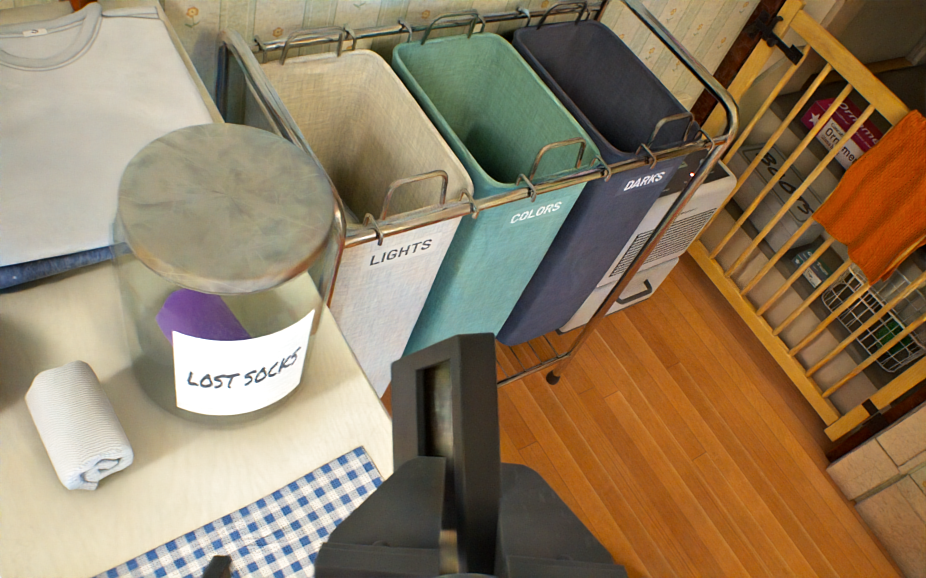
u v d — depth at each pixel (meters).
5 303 0.636
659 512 1.724
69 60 0.767
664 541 1.684
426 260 1.074
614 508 1.698
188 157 0.523
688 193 1.322
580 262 1.400
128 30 0.811
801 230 1.831
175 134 0.531
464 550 0.255
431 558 0.209
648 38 1.621
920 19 2.407
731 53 1.840
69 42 0.784
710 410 1.939
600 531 1.656
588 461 1.751
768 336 2.005
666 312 2.096
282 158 0.547
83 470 0.535
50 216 0.646
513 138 1.291
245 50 0.939
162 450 0.604
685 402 1.931
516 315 1.504
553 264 1.364
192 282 0.476
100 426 0.547
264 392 0.594
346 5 1.121
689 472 1.810
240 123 1.202
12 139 0.685
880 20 2.242
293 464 0.629
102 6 0.886
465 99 1.338
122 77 0.770
